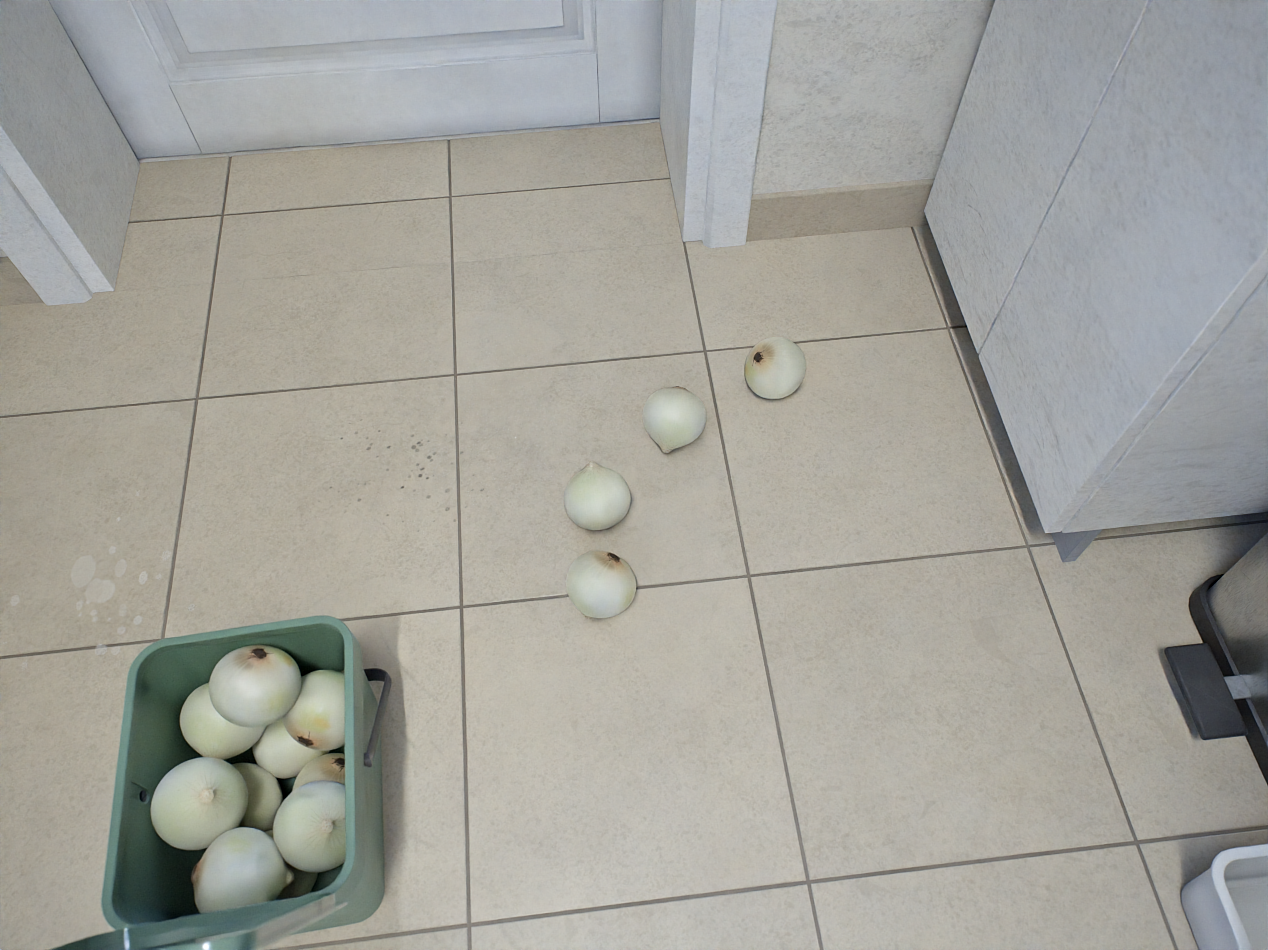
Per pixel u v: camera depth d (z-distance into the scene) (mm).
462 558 1148
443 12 1346
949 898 955
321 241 1411
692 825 991
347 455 1222
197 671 949
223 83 1398
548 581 1132
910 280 1368
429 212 1441
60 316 1340
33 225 1235
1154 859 973
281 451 1226
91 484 1202
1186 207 778
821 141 1279
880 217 1397
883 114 1254
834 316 1335
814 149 1290
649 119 1541
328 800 877
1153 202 819
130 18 1302
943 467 1209
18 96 1170
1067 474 1007
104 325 1332
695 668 1076
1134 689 1062
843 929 941
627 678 1071
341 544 1158
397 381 1282
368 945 936
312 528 1169
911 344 1309
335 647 954
